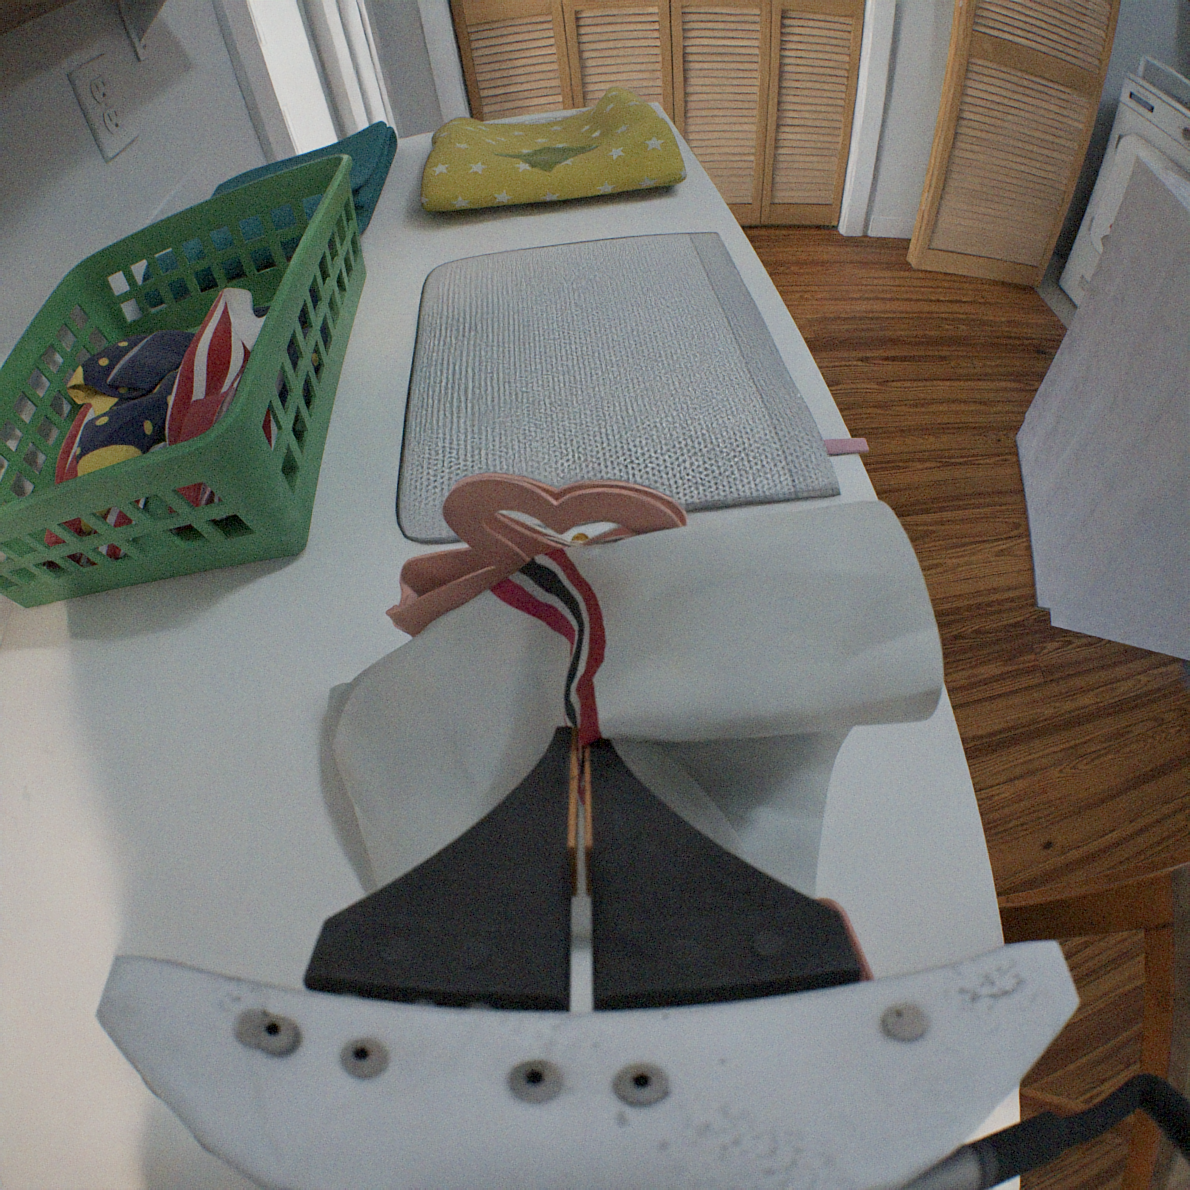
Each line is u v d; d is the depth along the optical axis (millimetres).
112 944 201
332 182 307
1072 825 962
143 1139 152
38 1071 160
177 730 253
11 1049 163
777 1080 54
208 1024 57
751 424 303
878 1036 57
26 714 262
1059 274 1847
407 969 76
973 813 210
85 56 285
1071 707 1080
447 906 89
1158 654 1101
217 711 257
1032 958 62
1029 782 1021
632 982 75
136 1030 53
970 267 1748
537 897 91
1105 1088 661
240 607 283
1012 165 1379
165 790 239
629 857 101
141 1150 149
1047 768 1028
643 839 105
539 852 102
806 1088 52
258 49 588
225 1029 57
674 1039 61
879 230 1910
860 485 289
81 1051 171
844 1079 52
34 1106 148
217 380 332
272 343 233
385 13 1153
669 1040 61
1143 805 946
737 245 398
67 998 185
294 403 274
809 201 1862
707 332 348
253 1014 59
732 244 398
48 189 303
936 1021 57
